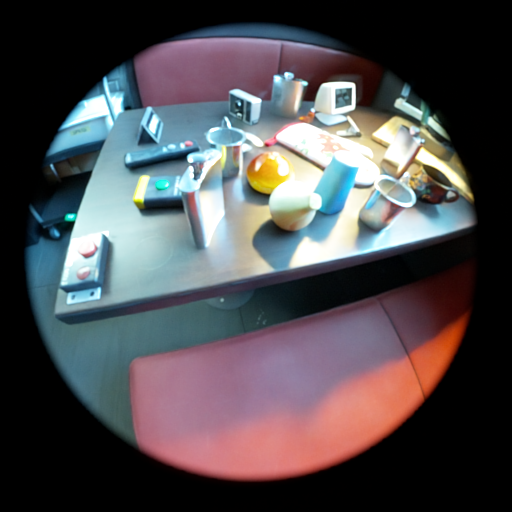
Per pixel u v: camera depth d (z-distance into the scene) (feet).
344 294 3.591
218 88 3.123
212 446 1.210
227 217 1.161
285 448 1.231
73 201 3.744
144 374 1.444
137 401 1.334
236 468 1.132
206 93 3.142
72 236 1.007
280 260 1.022
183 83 2.913
